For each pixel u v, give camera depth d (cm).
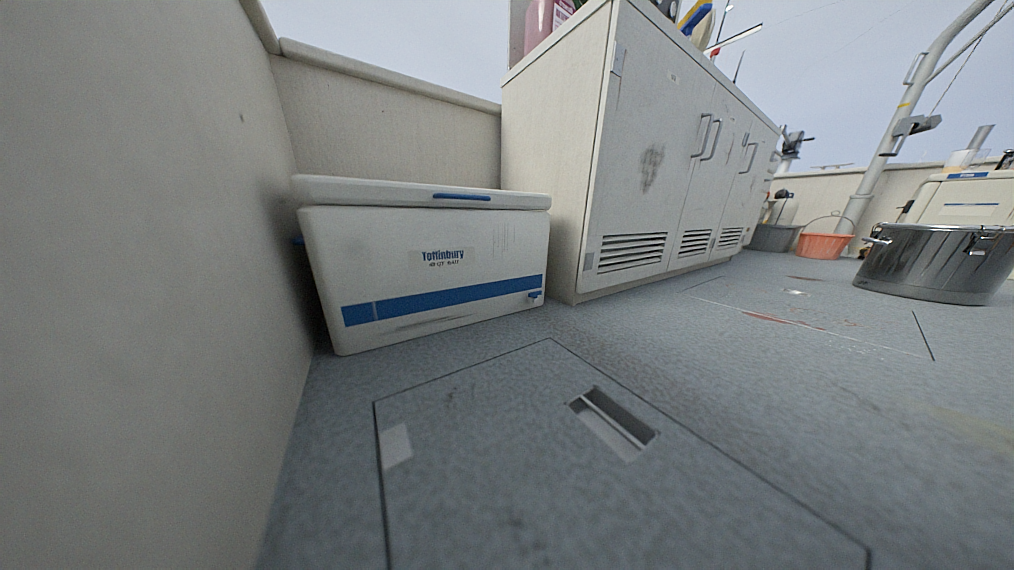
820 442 32.7
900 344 59.0
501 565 20.7
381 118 77.1
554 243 80.4
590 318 69.7
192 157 22.5
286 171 56.5
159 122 19.2
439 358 49.3
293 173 63.5
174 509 14.4
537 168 81.6
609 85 56.9
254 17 49.3
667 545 22.2
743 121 104.9
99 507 11.0
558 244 78.9
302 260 55.7
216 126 28.0
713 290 98.5
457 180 96.3
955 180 135.5
